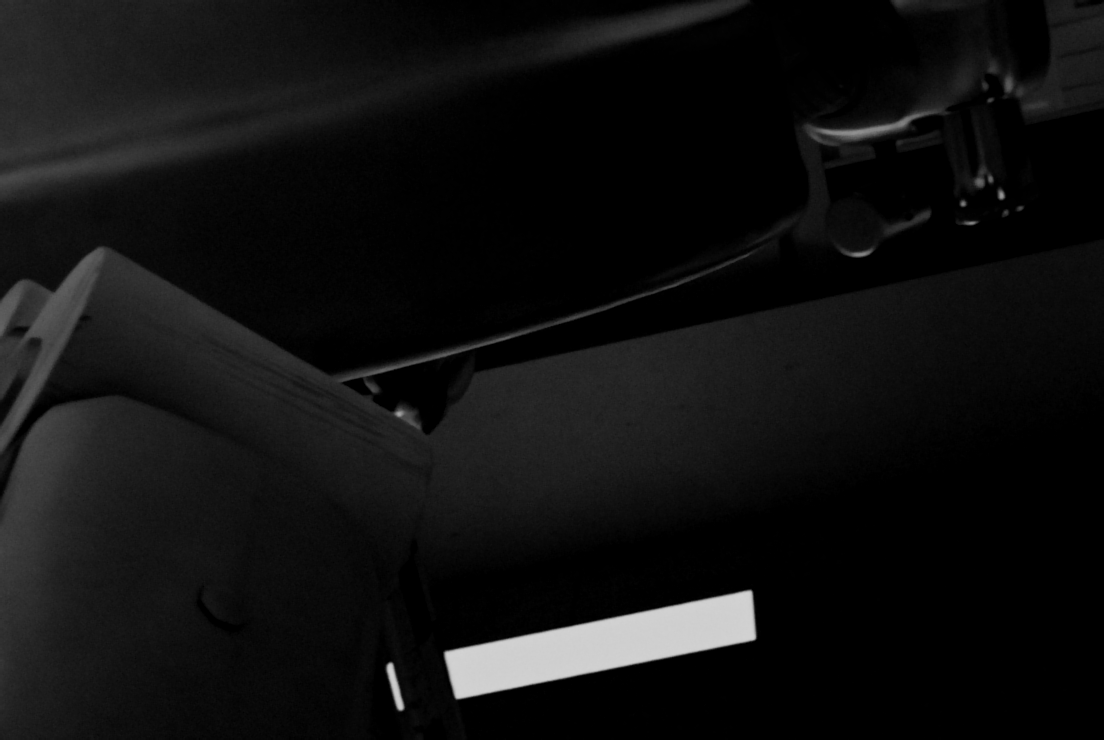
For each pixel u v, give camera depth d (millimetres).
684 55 212
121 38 199
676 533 7722
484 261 198
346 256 195
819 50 3584
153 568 85
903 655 5952
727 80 218
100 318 96
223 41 199
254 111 196
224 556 88
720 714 5809
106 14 200
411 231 196
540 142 200
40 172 195
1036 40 3719
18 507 87
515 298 199
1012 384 7568
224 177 193
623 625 6827
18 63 201
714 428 7654
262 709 83
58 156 197
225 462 93
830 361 7592
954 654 5869
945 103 3644
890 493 7654
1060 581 6293
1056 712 5268
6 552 84
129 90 199
